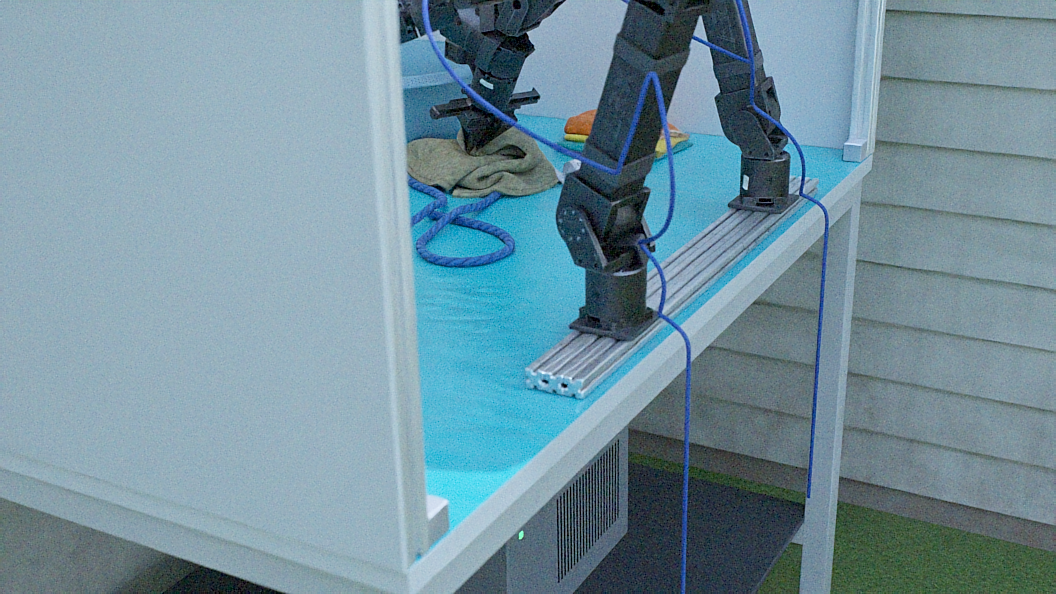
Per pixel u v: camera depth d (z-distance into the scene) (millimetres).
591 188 1231
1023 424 2384
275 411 947
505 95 1738
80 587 2036
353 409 907
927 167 2307
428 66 2116
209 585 2003
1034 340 2314
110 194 953
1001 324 2335
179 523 1058
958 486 2486
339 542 962
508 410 1177
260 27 830
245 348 939
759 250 1548
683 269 1448
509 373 1250
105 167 945
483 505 1030
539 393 1208
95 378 1036
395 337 877
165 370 991
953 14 2199
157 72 887
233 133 873
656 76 1137
